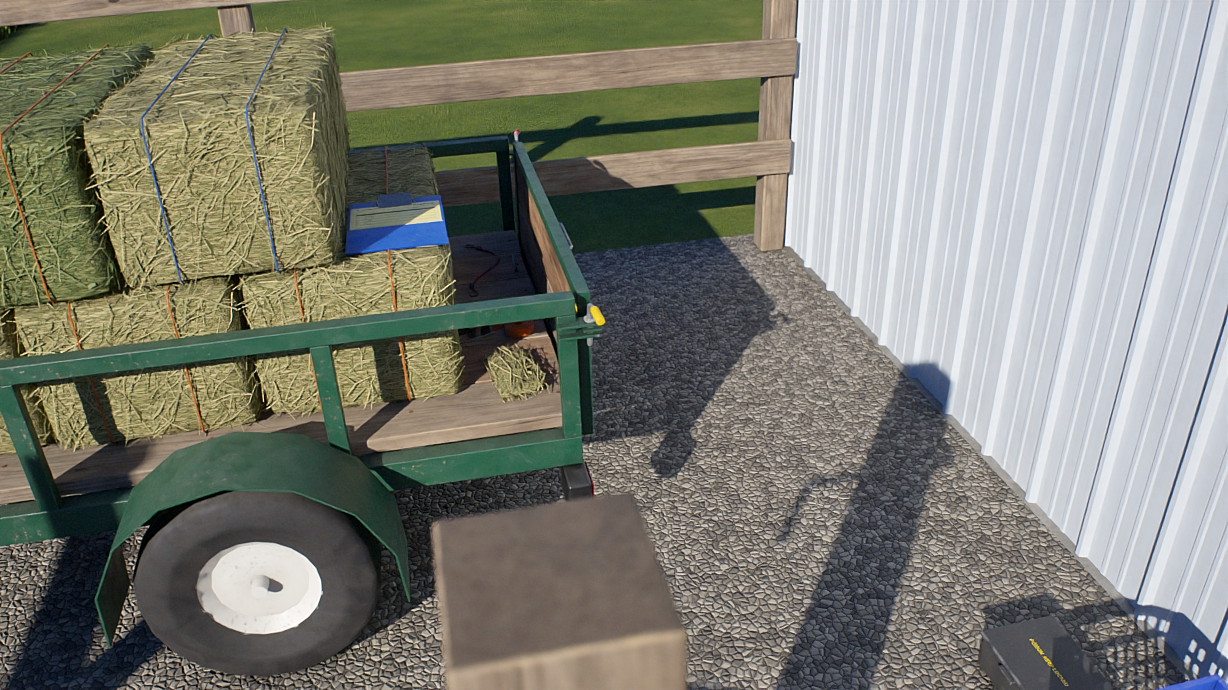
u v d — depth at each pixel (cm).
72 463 208.6
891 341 333.0
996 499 261.2
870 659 213.4
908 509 258.8
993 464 275.1
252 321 208.9
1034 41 234.2
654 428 296.8
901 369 323.1
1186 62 187.5
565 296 203.5
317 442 203.5
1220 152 181.9
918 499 262.4
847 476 272.5
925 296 303.8
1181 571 206.8
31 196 184.1
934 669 210.1
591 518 64.3
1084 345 231.0
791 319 356.9
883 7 304.2
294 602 208.7
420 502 267.9
